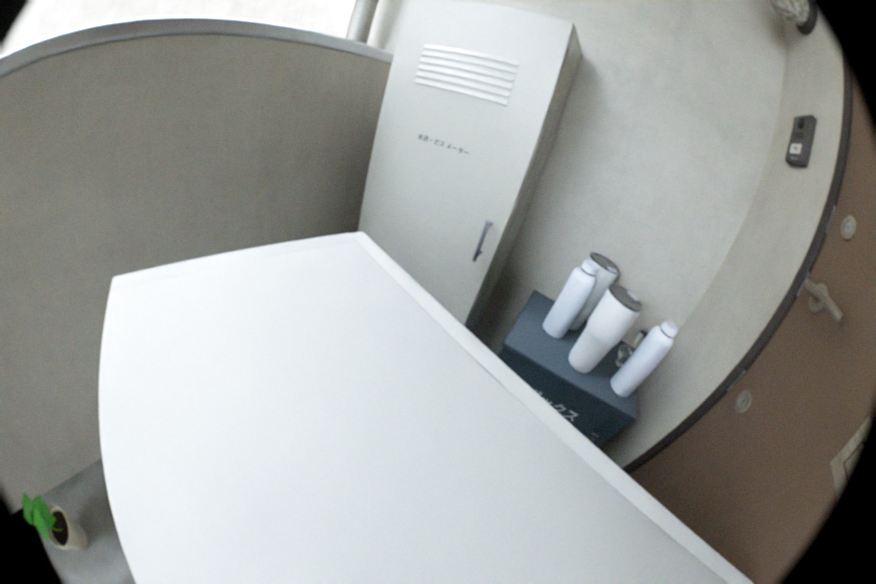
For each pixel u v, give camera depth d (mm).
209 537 88
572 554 120
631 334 783
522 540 132
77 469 303
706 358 471
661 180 604
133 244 445
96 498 292
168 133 417
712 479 245
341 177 952
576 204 772
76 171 259
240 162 614
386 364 241
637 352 564
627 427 685
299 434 168
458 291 837
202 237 613
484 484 167
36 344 226
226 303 242
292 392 194
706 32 340
